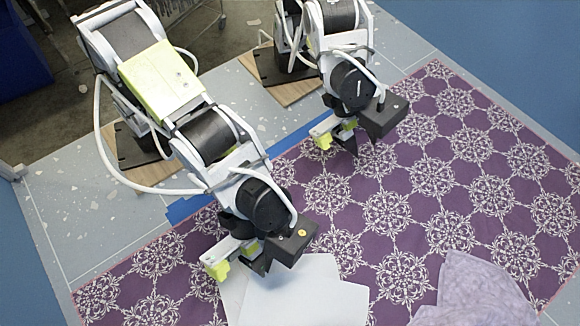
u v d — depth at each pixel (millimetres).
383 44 926
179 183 719
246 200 404
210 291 613
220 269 458
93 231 667
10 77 1857
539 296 610
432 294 612
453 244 656
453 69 882
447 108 818
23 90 1959
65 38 2228
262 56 875
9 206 649
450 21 842
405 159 749
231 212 465
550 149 763
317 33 470
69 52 2164
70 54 2155
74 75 2067
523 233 667
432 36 910
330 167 738
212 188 381
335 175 729
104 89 2013
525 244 656
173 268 632
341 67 487
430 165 741
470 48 837
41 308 543
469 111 814
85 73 2075
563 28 651
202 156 399
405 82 858
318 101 828
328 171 733
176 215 684
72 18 373
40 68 1917
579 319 591
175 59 406
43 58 2044
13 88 1915
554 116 757
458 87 851
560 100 728
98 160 745
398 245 655
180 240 658
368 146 765
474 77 869
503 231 669
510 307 571
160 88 396
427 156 752
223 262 464
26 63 1850
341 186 716
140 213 686
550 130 782
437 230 670
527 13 689
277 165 740
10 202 663
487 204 697
